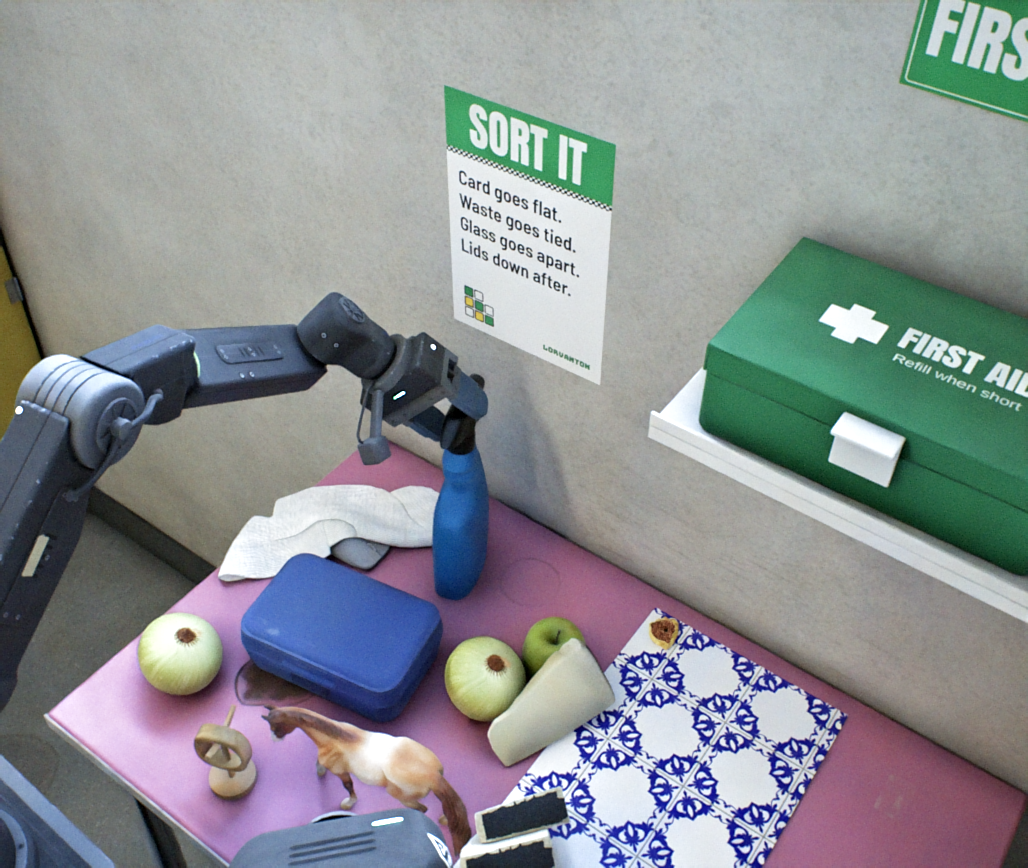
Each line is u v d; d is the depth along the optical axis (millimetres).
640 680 1321
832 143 946
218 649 1288
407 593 1318
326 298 1160
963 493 815
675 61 992
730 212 1045
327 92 1284
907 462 829
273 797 1208
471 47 1121
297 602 1302
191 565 2305
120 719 1272
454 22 1116
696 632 1372
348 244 1416
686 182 1056
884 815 1208
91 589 2332
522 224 1214
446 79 1164
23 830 972
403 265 1374
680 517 1326
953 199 910
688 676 1326
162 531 2318
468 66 1137
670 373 1206
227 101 1402
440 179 1252
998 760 1234
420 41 1157
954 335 890
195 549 2266
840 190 965
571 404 1330
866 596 1215
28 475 856
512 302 1292
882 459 831
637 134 1059
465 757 1247
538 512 1491
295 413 1728
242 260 1580
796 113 950
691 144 1030
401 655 1252
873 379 850
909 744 1270
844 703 1307
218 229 1573
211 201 1545
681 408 956
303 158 1375
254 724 1271
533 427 1398
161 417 969
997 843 1188
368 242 1390
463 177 1228
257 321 1646
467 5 1095
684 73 993
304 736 1261
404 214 1321
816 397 844
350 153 1318
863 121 919
